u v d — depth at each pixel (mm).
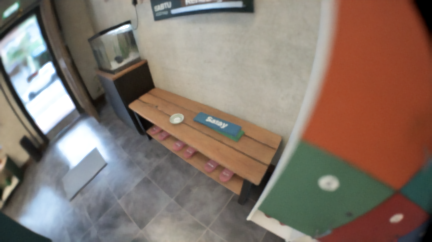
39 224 771
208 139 846
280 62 575
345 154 198
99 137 1669
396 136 95
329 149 223
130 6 917
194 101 1133
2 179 867
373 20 61
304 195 343
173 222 917
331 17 117
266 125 856
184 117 1012
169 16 765
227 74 822
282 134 809
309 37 418
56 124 1815
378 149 135
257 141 801
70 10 1248
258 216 821
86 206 1009
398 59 54
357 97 139
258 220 802
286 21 440
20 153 1261
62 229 805
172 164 1276
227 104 974
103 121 1912
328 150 225
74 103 2000
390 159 114
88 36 1730
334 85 161
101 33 857
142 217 952
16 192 1009
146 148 1445
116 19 1156
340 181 231
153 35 996
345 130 180
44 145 1684
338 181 236
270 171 1085
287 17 425
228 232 827
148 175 1219
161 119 1030
